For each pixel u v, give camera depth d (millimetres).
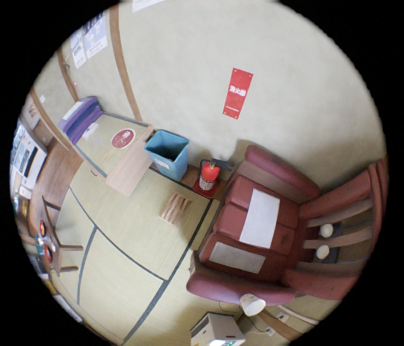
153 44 268
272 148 532
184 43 255
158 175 1097
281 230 526
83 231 757
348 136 179
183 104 562
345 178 304
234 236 520
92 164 656
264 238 507
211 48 254
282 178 496
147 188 1036
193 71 372
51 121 569
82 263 579
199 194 1044
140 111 749
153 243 838
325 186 463
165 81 461
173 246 843
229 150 717
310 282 177
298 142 409
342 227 244
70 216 783
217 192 1061
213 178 775
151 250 809
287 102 305
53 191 843
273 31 97
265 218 554
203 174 775
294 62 160
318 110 235
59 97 509
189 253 827
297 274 286
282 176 488
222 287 273
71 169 1041
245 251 475
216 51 261
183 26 177
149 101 627
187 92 484
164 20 144
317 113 248
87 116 739
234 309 564
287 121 369
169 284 686
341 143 232
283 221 552
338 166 312
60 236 613
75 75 434
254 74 286
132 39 227
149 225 899
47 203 522
